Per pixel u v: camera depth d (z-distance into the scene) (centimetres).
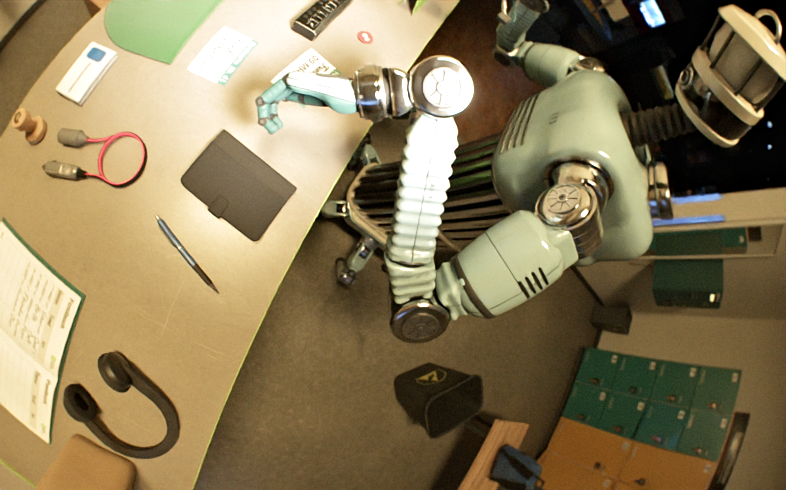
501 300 37.5
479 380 133.1
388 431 148.3
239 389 112.9
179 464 29.0
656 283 153.2
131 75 28.0
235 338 35.9
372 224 115.5
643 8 237.7
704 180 659.7
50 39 56.7
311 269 132.9
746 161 478.5
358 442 139.1
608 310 259.6
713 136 21.2
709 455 85.3
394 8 50.9
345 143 44.9
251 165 36.8
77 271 24.8
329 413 132.7
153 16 27.6
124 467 22.4
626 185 34.6
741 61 11.3
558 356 238.2
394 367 151.8
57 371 20.4
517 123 50.9
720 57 14.5
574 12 169.6
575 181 35.4
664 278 148.6
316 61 42.5
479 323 183.4
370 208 104.5
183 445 30.0
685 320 194.4
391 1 50.6
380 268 150.0
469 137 185.6
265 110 28.2
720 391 107.0
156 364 29.9
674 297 145.0
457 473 174.6
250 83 37.5
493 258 37.2
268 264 38.8
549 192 37.1
